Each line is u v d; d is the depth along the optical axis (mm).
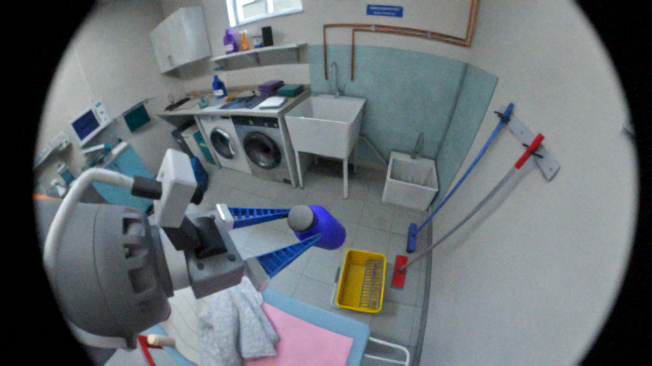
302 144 1518
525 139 476
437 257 1181
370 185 2005
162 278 85
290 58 1548
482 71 845
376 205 1806
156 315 69
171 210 79
